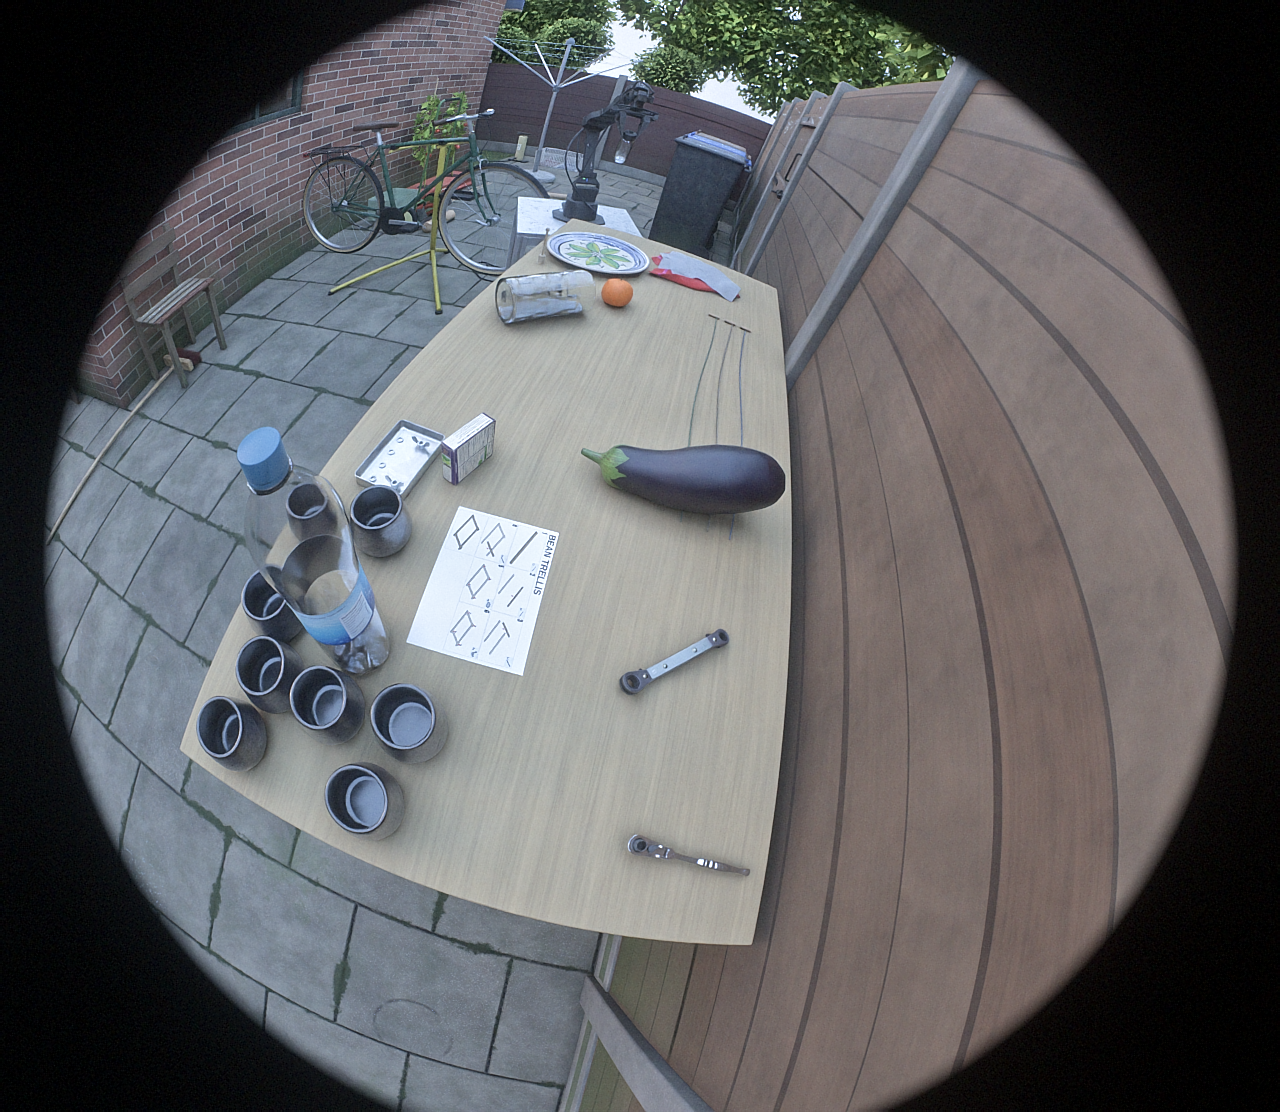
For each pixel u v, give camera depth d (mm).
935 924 256
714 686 607
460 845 422
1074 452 276
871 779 433
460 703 505
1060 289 285
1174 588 159
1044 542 302
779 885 497
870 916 331
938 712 377
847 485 706
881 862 359
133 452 1207
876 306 728
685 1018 504
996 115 327
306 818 374
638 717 558
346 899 872
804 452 920
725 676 619
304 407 1619
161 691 908
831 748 528
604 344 927
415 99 2183
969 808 291
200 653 1033
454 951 893
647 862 468
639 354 941
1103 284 222
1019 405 355
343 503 551
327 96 1391
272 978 623
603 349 917
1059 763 222
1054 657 262
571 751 514
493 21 2067
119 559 1005
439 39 1781
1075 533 267
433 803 437
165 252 1069
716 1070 362
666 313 1075
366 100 1734
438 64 2045
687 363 972
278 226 1845
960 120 429
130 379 1235
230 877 743
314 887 849
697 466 663
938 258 530
